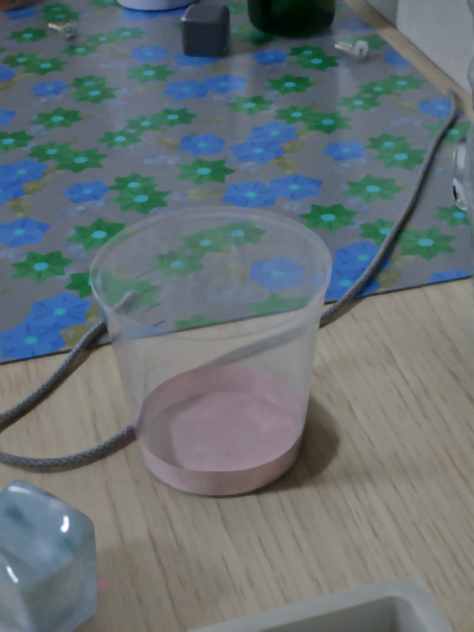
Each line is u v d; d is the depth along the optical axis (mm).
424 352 467
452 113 636
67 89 692
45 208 574
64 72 714
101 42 752
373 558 377
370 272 508
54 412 445
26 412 445
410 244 532
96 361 471
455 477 406
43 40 759
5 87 698
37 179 599
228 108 661
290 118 647
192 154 615
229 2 804
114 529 392
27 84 701
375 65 703
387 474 409
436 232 540
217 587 369
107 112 663
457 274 510
